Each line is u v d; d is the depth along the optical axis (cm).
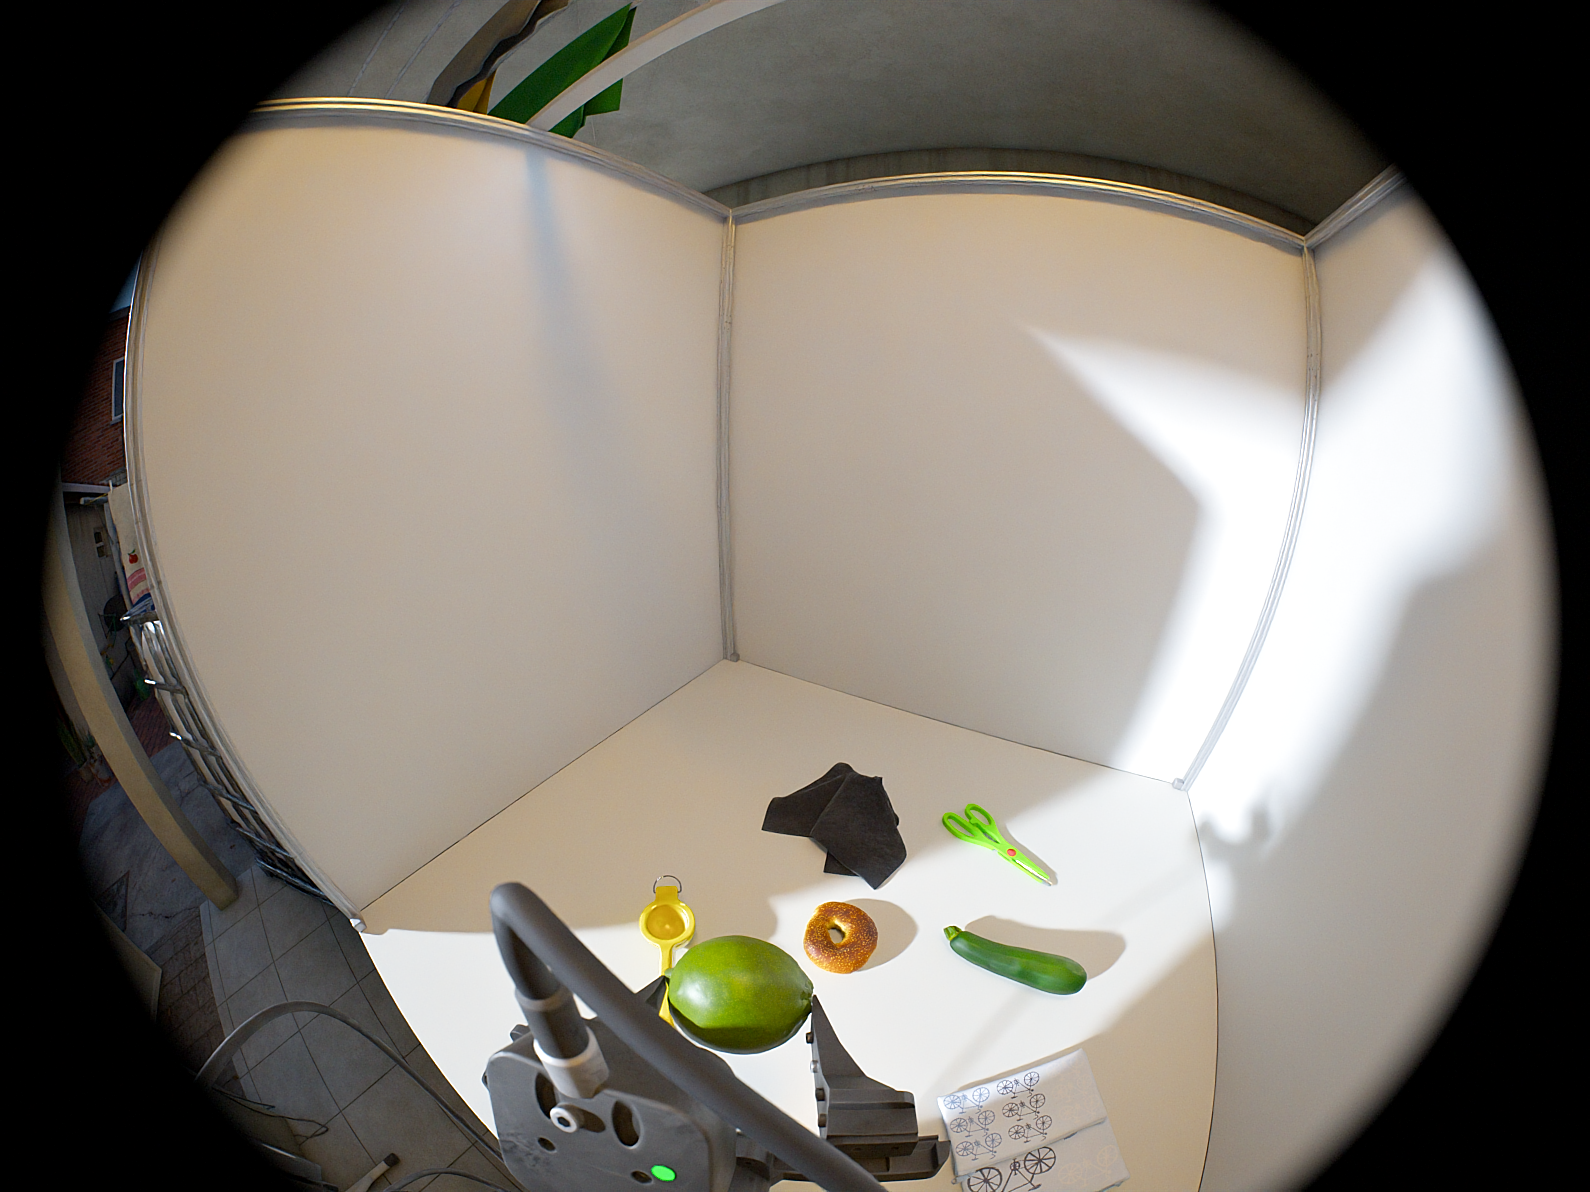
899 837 61.7
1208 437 47.5
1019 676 80.0
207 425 13.9
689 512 89.8
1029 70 43.2
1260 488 45.0
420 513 42.6
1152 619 63.1
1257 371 38.0
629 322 61.2
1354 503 27.0
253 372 16.9
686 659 101.0
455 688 52.4
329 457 29.4
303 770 31.2
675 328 70.2
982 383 63.7
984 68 48.0
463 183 26.6
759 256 70.5
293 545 28.0
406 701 45.3
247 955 41.8
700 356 78.4
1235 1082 15.0
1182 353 44.4
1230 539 51.0
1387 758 17.5
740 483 94.3
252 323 14.0
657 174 48.6
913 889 55.2
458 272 33.9
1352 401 23.7
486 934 41.4
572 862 55.7
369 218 19.5
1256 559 49.2
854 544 87.1
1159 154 56.3
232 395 15.5
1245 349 37.7
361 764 39.3
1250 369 38.6
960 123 78.7
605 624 77.1
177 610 14.8
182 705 42.0
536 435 54.7
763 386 82.7
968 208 50.1
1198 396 45.9
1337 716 28.2
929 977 42.6
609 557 74.2
